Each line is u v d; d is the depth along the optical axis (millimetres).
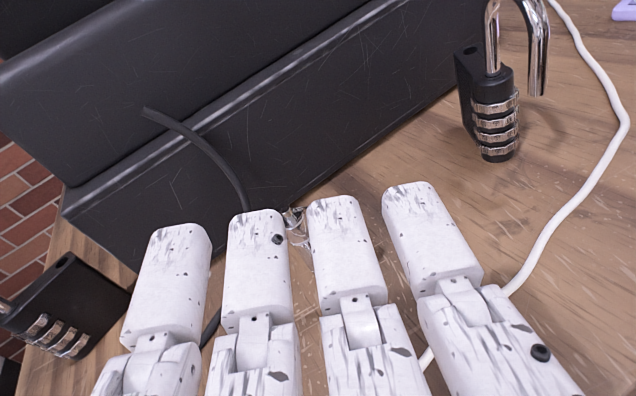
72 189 230
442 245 72
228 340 63
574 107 252
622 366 143
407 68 285
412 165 276
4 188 1357
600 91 253
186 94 231
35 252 1516
